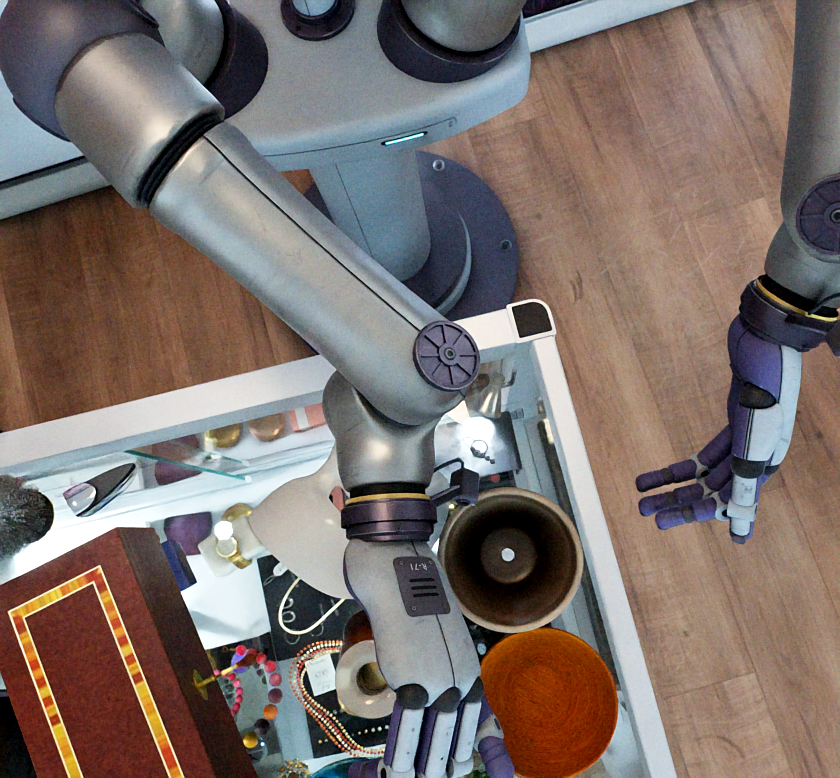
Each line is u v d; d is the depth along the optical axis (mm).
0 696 654
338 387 508
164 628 628
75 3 416
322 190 1178
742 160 1678
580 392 1611
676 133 1701
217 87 839
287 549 653
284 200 430
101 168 430
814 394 1572
